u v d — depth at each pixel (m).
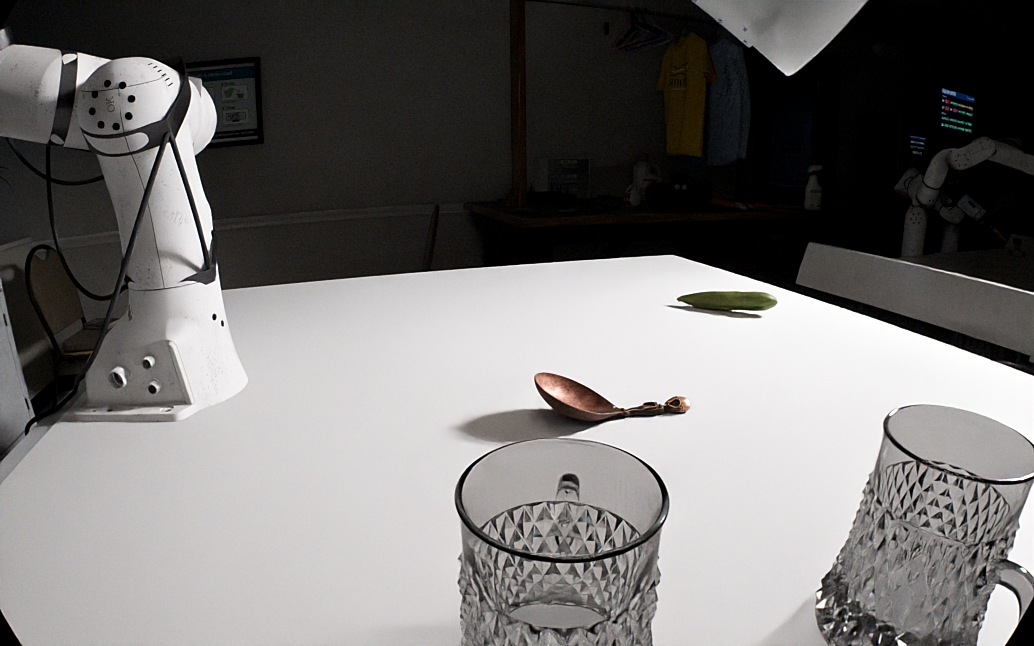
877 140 3.837
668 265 1.333
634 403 0.586
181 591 0.306
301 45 2.699
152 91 0.432
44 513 0.363
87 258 2.618
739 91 2.782
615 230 2.448
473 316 0.922
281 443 0.505
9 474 0.409
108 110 0.413
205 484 0.430
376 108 2.921
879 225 3.951
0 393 1.422
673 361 0.704
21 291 2.371
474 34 2.964
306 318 0.926
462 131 3.104
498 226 2.753
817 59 3.758
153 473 0.440
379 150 2.992
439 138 3.076
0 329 1.461
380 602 0.313
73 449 0.468
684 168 3.614
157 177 0.490
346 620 0.297
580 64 3.200
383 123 2.956
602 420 0.550
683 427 0.529
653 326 0.852
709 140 2.979
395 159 3.033
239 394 0.615
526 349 0.760
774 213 2.640
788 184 6.935
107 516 0.372
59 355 2.084
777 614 0.288
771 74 6.625
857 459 0.448
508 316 0.918
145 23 2.390
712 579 0.324
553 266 1.331
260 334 0.841
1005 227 4.382
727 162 2.974
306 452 0.490
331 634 0.285
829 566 0.322
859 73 3.888
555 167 3.280
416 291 1.103
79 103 0.416
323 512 0.402
